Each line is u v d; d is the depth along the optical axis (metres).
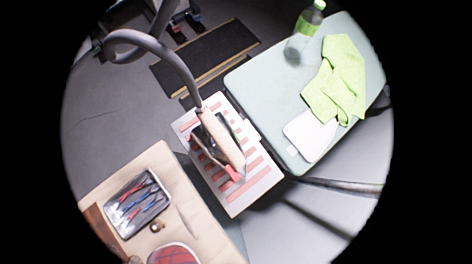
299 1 1.789
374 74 0.501
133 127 1.351
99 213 0.390
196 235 0.389
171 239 0.385
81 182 1.216
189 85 0.199
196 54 1.526
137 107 1.396
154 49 0.141
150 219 0.368
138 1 1.665
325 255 0.303
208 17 1.667
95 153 1.286
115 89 1.438
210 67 1.493
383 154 0.452
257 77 0.480
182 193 0.415
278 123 0.446
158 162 0.433
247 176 0.427
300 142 0.431
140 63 1.510
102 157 1.280
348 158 0.645
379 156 0.467
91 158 1.274
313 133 0.438
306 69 0.491
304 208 0.565
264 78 0.479
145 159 0.434
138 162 0.432
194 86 0.208
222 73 1.479
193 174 0.612
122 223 0.385
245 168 0.384
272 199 0.856
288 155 0.424
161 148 0.443
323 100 0.440
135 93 1.429
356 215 0.343
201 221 0.399
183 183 0.421
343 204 0.425
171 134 1.342
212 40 1.571
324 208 0.479
